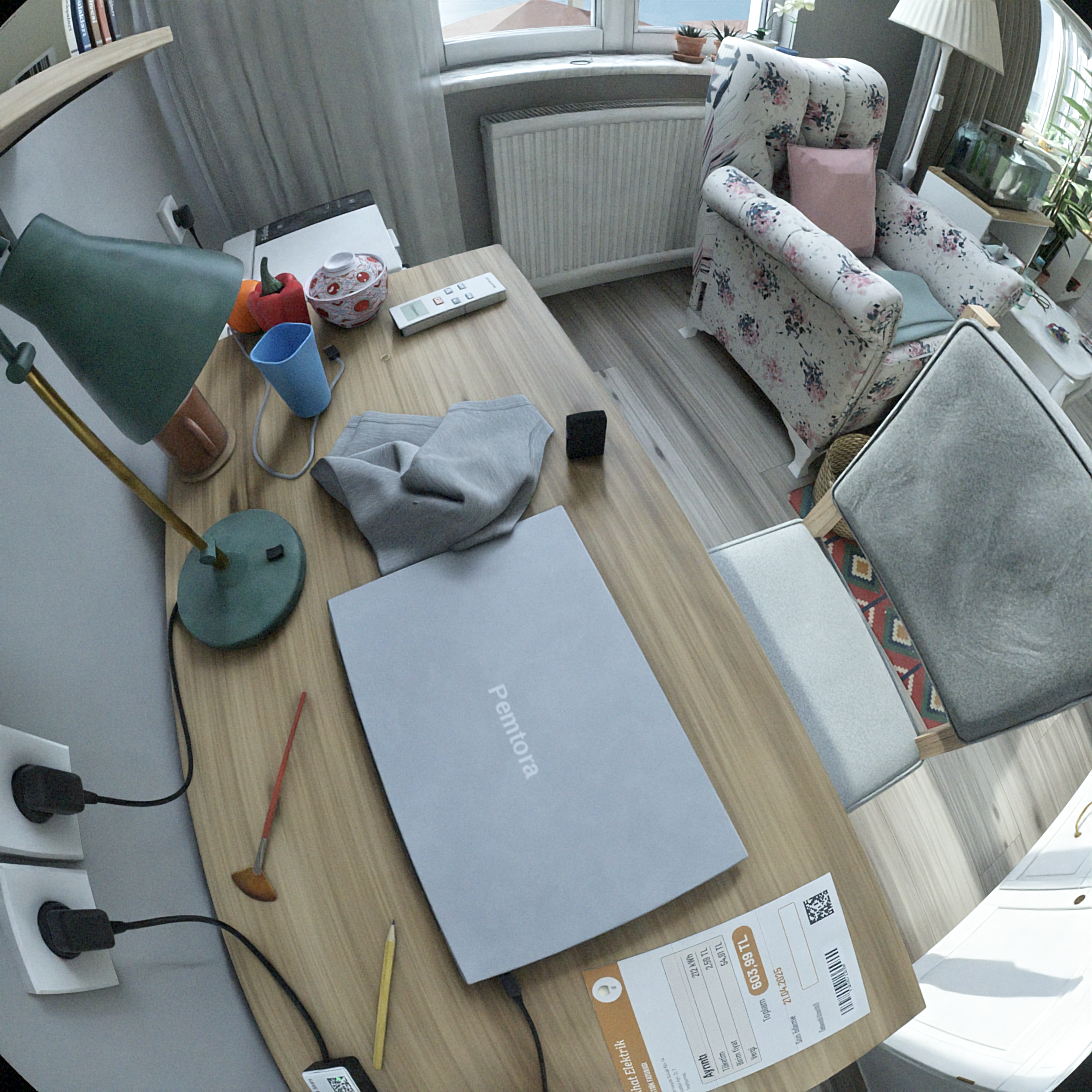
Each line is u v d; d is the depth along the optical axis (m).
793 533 0.773
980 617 0.470
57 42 0.113
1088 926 0.360
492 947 0.298
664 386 1.575
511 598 0.427
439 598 0.429
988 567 0.451
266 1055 0.261
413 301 0.631
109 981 0.165
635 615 0.438
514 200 1.327
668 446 1.460
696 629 0.430
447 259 0.709
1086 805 0.671
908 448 0.535
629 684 0.390
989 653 0.459
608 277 1.838
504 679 0.395
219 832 0.349
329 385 0.586
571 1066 0.261
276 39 0.643
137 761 0.337
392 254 0.772
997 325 0.394
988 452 0.422
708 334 1.699
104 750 0.301
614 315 1.752
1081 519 0.326
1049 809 0.872
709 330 1.548
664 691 0.406
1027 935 0.500
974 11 0.522
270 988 0.285
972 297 1.054
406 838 0.337
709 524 1.335
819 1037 0.252
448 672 0.398
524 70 0.994
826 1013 0.263
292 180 0.971
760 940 0.303
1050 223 1.241
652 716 0.377
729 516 1.344
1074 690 0.345
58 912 0.152
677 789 0.350
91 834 0.244
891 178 1.170
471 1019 0.283
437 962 0.307
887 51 1.132
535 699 0.387
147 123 0.590
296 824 0.357
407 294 0.669
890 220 1.203
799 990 0.277
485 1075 0.258
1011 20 0.611
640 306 1.778
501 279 0.675
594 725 0.376
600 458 0.518
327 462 0.481
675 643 0.425
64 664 0.291
